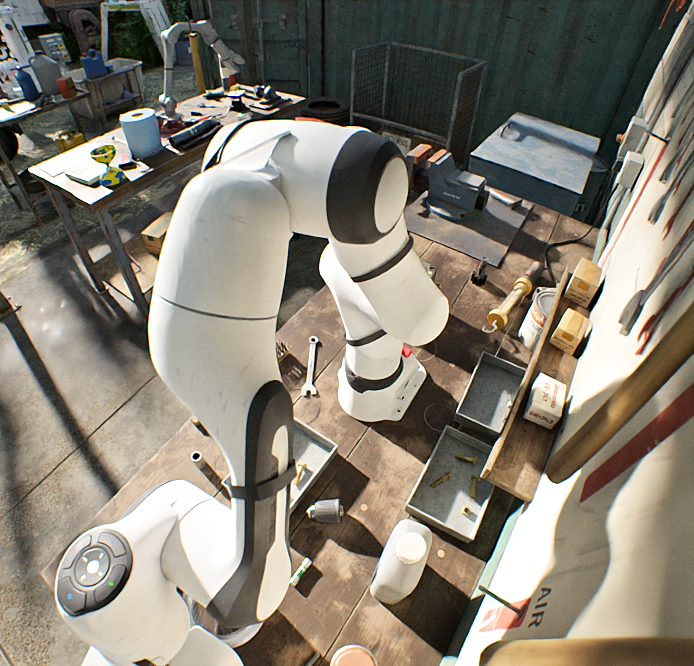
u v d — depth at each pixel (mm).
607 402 289
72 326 2196
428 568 692
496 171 1766
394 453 848
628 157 1123
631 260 619
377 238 366
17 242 2745
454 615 636
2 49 5346
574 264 1319
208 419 313
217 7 3490
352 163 319
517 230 1424
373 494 786
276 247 317
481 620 447
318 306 1128
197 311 298
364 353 751
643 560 209
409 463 834
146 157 1830
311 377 964
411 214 1452
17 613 1246
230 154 361
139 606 299
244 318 316
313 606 640
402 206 363
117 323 2230
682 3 1535
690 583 166
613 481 310
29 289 2393
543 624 287
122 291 2099
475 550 715
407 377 894
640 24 2236
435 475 814
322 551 707
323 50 3601
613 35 2356
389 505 772
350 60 3540
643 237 595
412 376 943
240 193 290
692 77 851
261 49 3685
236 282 298
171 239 298
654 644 131
